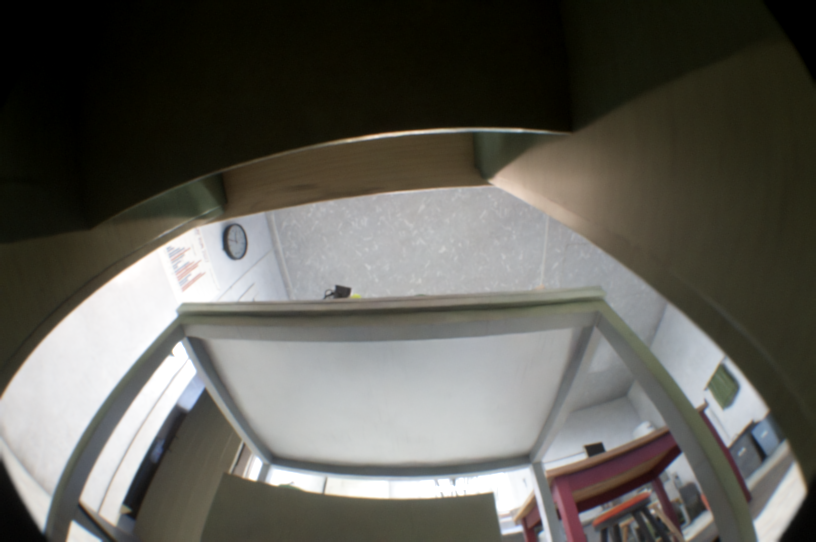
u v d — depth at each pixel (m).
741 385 1.299
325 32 0.135
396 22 0.134
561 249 2.440
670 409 0.225
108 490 0.384
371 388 0.537
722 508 0.077
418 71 0.152
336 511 0.229
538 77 0.150
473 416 0.585
